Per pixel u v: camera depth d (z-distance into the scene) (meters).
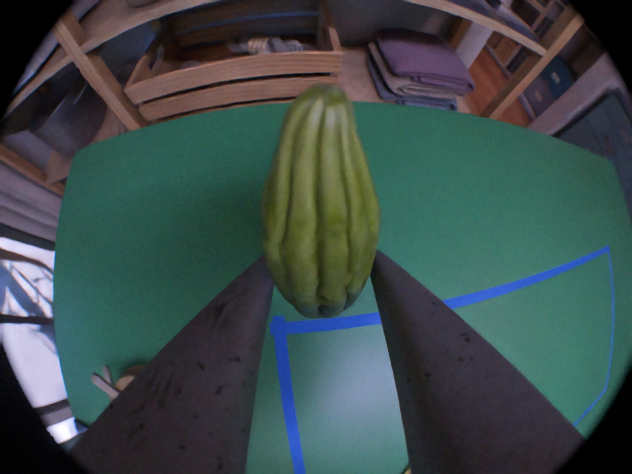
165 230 0.290
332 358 0.267
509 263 0.311
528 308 0.294
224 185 0.310
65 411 0.414
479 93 1.374
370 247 0.056
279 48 0.496
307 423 0.242
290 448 0.230
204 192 0.306
